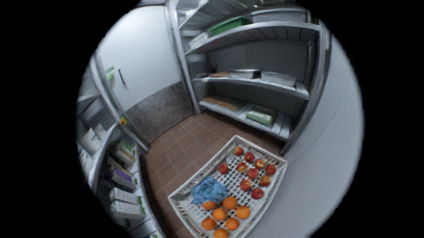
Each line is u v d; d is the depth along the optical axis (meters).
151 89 0.783
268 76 0.437
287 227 0.071
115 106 0.446
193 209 0.310
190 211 0.299
